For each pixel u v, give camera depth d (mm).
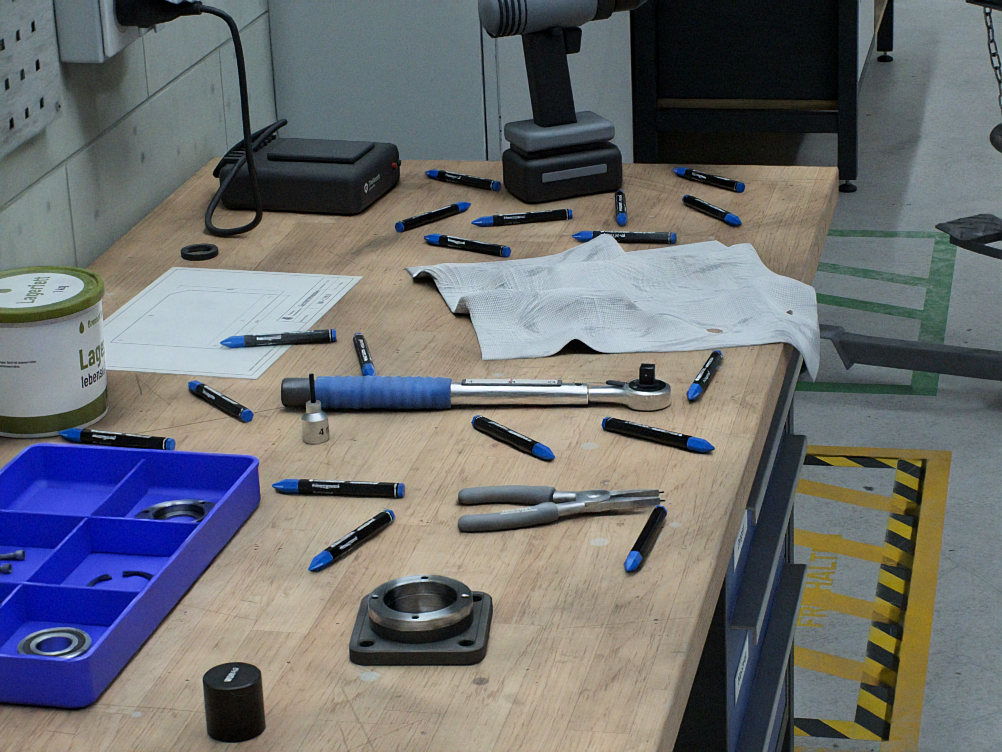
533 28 2686
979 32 7229
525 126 2744
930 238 5424
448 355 2298
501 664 1712
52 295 2141
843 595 3785
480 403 2163
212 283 2525
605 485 1997
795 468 2740
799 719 3427
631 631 1751
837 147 5743
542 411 2155
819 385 4619
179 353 2332
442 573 1854
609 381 2158
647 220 2666
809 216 2654
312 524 1950
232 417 2174
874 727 3397
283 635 1769
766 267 2484
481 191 2797
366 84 3182
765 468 2422
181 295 2493
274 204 2748
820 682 3527
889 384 4610
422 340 2340
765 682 2619
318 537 1926
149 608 1766
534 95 2731
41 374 2124
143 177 2759
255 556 1898
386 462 2062
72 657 1712
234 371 2280
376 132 3203
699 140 6258
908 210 5624
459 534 1919
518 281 2454
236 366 2292
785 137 6249
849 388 4598
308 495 2004
